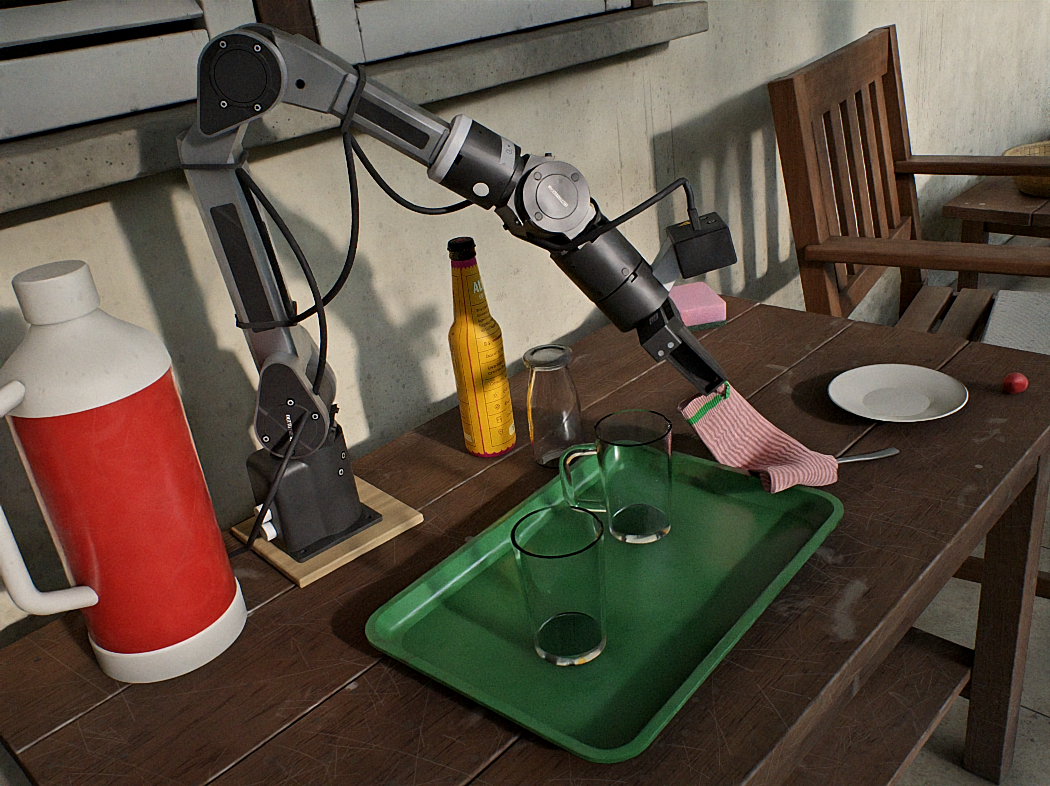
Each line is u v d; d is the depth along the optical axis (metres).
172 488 0.699
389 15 1.053
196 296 0.955
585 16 1.328
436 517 0.905
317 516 0.862
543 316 1.336
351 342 1.106
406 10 1.067
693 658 0.687
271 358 0.795
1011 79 2.425
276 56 0.691
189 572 0.723
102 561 0.690
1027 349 1.358
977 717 1.227
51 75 0.820
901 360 1.092
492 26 1.162
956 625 1.524
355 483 0.896
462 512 0.907
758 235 1.704
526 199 0.761
